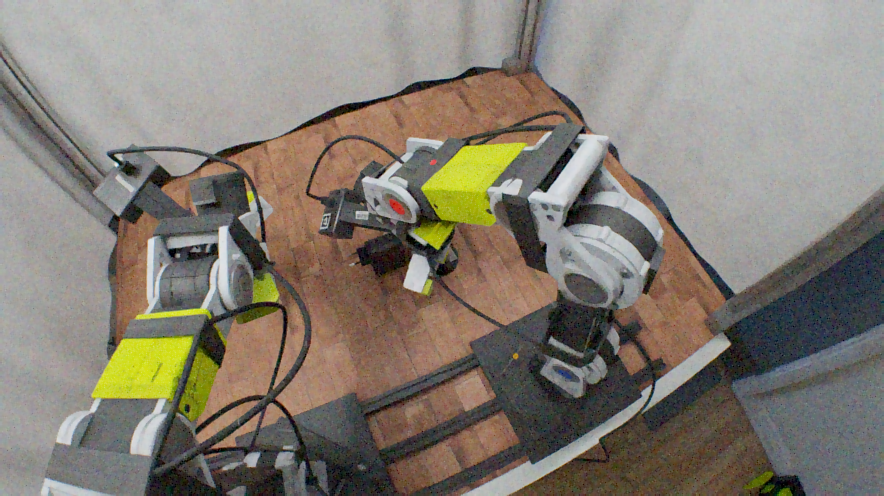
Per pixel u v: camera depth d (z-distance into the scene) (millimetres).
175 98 659
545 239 258
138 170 309
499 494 477
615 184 274
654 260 250
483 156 321
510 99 894
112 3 453
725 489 1137
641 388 546
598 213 262
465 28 837
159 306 258
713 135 555
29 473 288
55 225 522
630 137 739
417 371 571
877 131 294
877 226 293
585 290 268
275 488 285
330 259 672
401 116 862
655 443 1266
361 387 557
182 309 247
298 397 547
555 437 492
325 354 583
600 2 669
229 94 704
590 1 690
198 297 262
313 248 684
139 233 704
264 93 733
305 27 683
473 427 526
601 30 702
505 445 511
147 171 311
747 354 1254
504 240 690
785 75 387
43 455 318
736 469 1173
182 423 177
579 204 290
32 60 421
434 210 354
